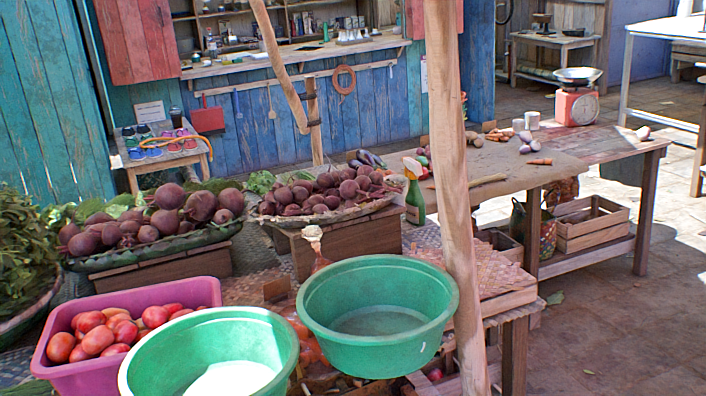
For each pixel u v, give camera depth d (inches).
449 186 46.50
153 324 52.87
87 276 76.75
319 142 118.23
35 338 66.31
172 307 57.45
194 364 48.39
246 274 73.77
